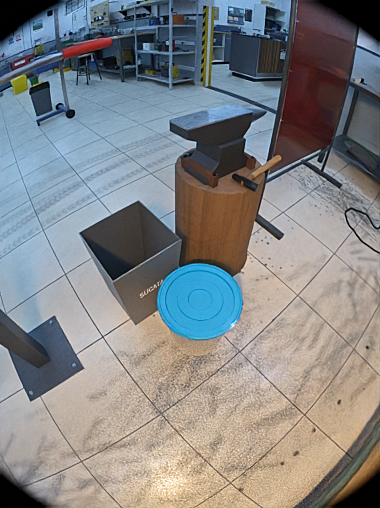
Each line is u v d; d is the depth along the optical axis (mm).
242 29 4337
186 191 913
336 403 856
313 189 1715
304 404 872
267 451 759
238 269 1251
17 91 4239
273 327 1095
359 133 1913
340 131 2084
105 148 1998
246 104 2753
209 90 3074
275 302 1171
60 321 1083
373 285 1222
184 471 717
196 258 1149
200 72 3033
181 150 1953
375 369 927
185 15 2422
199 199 896
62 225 1448
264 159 1921
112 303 1154
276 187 1697
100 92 3164
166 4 2438
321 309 1144
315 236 1431
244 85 3394
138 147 1988
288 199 1624
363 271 1281
